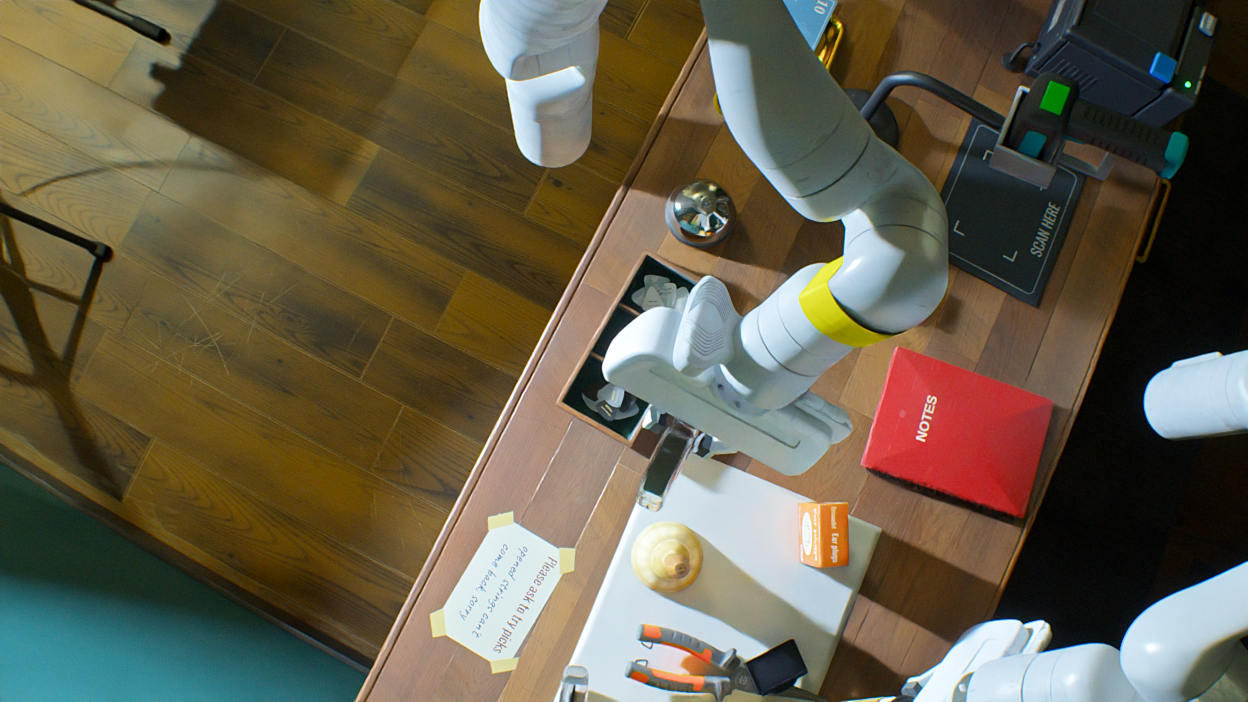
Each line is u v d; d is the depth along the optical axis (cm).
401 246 213.5
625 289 114.6
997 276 119.0
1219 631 52.7
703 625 111.6
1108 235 120.8
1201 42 111.9
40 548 157.2
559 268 214.2
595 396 114.3
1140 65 110.4
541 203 216.2
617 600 111.6
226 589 192.6
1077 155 122.3
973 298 118.8
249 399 207.1
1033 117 93.5
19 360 206.0
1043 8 125.4
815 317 67.7
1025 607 206.6
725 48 55.3
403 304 211.6
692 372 74.0
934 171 121.0
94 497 202.4
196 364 207.7
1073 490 211.0
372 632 200.9
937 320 118.2
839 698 110.9
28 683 108.1
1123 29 111.0
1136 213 121.5
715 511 113.6
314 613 201.0
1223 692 52.8
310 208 213.9
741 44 54.4
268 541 202.8
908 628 112.4
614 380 81.6
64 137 214.1
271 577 201.7
